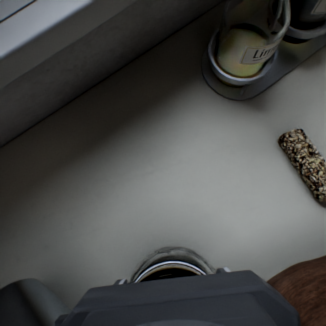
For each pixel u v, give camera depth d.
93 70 0.284
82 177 0.289
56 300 0.235
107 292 0.143
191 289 0.134
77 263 0.274
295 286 0.185
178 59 0.308
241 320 0.106
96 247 0.276
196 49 0.309
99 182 0.287
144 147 0.292
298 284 0.185
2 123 0.268
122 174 0.288
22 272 0.274
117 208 0.282
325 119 0.291
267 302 0.129
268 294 0.129
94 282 0.271
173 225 0.277
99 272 0.272
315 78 0.299
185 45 0.310
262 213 0.276
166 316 0.115
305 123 0.291
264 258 0.269
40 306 0.218
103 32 0.247
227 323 0.105
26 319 0.204
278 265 0.268
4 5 0.183
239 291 0.129
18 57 0.183
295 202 0.277
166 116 0.297
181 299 0.129
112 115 0.299
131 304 0.129
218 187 0.282
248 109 0.295
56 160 0.293
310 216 0.274
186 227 0.277
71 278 0.272
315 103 0.294
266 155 0.286
